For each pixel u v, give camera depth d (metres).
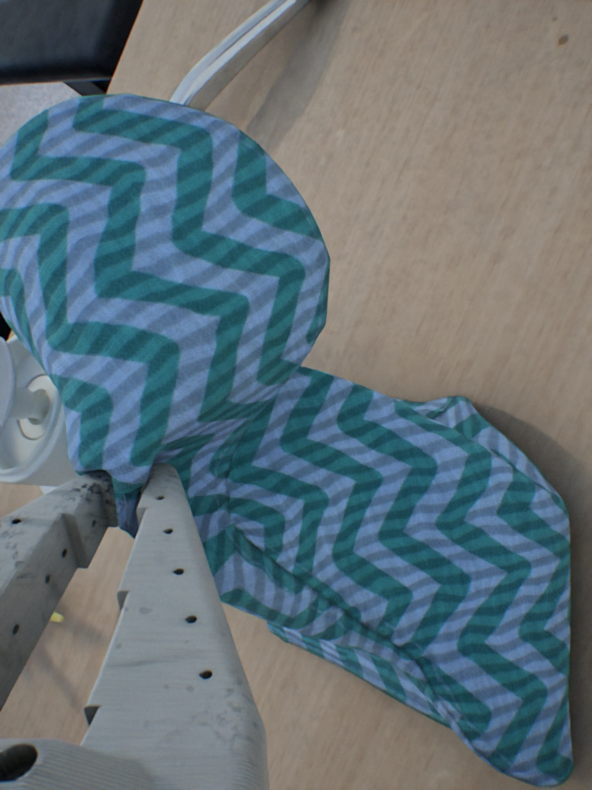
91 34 0.473
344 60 0.241
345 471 0.147
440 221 0.204
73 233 0.105
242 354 0.115
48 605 0.103
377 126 0.226
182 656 0.078
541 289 0.181
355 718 0.187
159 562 0.094
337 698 0.192
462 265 0.196
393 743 0.179
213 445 0.133
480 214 0.196
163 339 0.107
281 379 0.128
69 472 0.151
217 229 0.112
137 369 0.106
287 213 0.118
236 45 0.247
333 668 0.194
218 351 0.111
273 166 0.118
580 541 0.162
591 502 0.162
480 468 0.142
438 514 0.144
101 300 0.105
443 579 0.145
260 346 0.117
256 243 0.115
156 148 0.111
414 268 0.206
